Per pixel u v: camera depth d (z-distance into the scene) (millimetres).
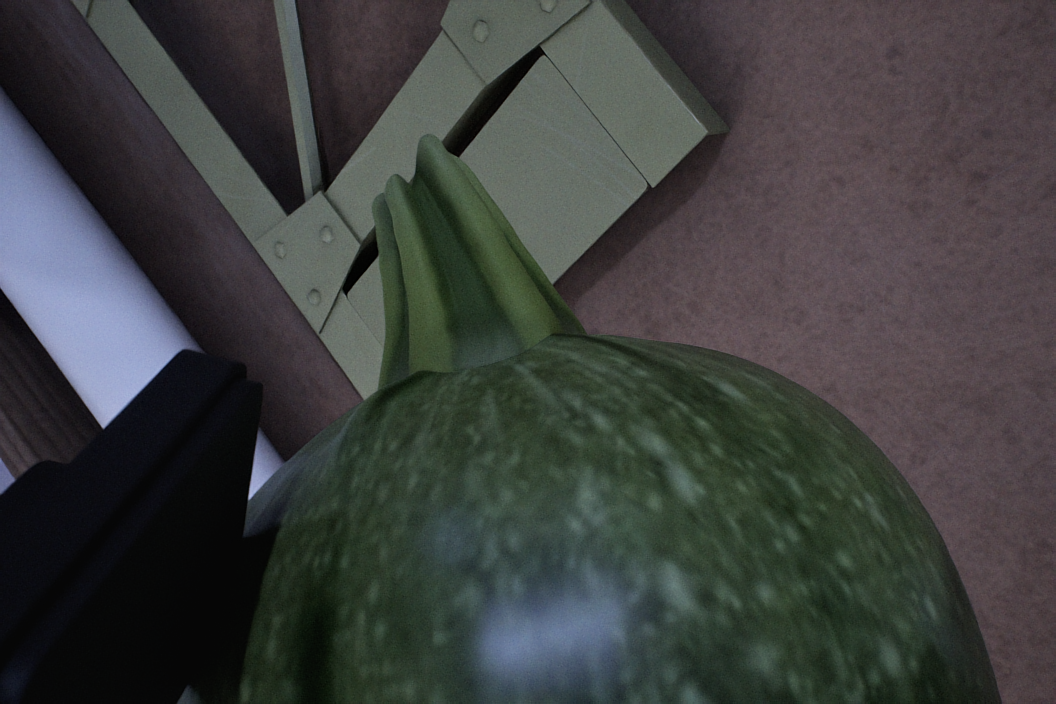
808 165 272
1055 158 242
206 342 423
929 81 252
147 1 395
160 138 409
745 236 285
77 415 421
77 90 429
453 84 308
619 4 284
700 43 280
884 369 273
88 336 389
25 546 67
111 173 430
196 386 86
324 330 362
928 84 252
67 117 436
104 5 384
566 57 285
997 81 245
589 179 290
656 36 287
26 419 408
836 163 268
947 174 254
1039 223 246
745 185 282
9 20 441
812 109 268
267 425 414
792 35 267
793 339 285
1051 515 260
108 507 71
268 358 405
